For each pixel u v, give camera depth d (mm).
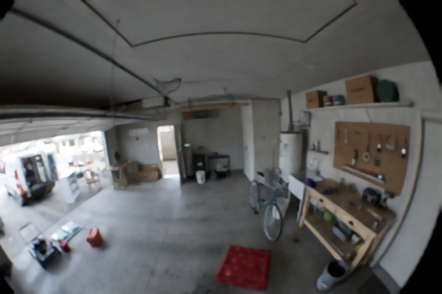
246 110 4390
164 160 8576
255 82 2159
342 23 395
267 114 3865
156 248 1943
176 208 3256
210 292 1152
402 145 528
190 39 867
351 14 273
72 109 1224
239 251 1698
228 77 1897
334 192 1490
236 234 2230
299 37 745
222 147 5341
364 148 1183
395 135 634
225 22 687
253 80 2048
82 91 1413
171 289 1186
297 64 1280
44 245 1033
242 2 490
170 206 3353
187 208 3243
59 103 1490
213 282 1306
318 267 1101
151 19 580
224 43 972
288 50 998
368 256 652
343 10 288
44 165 3107
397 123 591
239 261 1509
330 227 1523
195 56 1189
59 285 581
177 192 4147
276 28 697
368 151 1109
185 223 2664
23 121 707
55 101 1338
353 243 982
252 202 3245
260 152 4039
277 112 3850
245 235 2170
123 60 1008
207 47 1032
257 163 4091
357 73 1048
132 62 1093
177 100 3379
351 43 558
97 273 1161
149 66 1265
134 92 2114
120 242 1968
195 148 5356
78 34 459
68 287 655
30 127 1040
